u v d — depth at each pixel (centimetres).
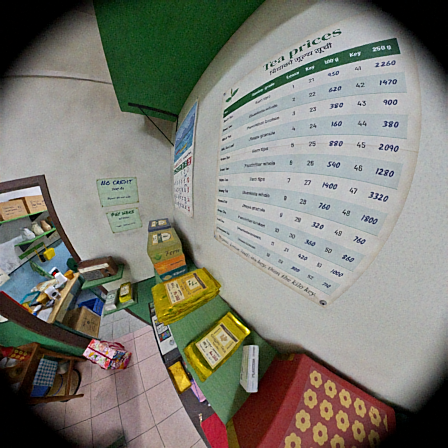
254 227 12.9
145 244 55.9
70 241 19.4
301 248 8.4
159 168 47.1
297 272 9.0
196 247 35.8
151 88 12.2
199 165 21.8
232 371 8.7
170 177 53.6
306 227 7.7
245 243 14.8
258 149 9.5
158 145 40.6
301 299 9.0
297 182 7.5
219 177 16.2
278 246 10.6
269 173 9.5
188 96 19.6
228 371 8.7
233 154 12.5
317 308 7.2
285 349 10.7
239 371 8.7
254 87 6.0
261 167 10.0
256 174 10.7
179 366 24.6
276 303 12.2
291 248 9.3
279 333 12.0
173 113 27.9
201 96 14.6
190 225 35.7
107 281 30.3
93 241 30.0
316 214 6.8
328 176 5.2
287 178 8.1
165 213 60.5
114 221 37.7
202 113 16.2
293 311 9.8
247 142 10.2
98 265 28.0
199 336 16.0
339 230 5.4
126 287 44.0
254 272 15.1
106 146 22.2
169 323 16.9
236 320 19.6
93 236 29.7
